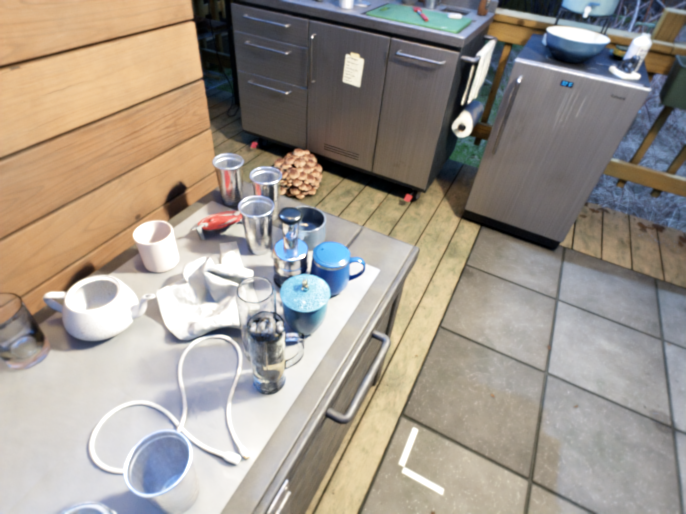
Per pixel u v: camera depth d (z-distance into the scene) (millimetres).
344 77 1960
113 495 576
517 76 1637
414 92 1843
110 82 862
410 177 2114
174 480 595
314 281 764
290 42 1988
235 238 1008
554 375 1518
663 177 2125
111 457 613
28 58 711
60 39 745
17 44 689
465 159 3468
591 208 2395
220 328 805
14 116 724
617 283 1923
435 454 1267
